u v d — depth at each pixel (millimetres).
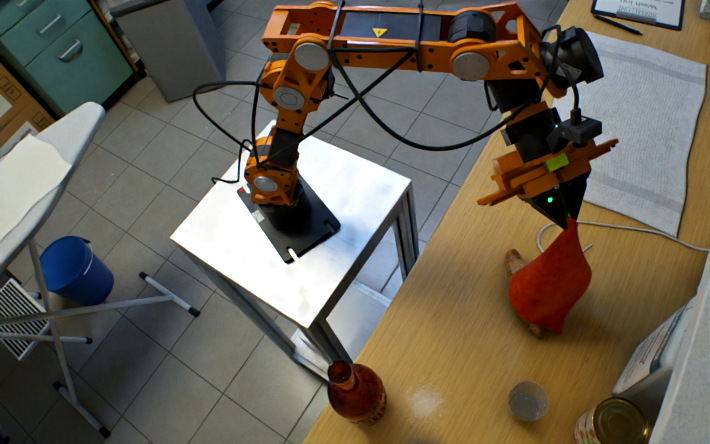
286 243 921
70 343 1965
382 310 1566
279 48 572
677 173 908
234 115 2503
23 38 2091
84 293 1929
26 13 2056
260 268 914
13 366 1949
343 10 577
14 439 1777
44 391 1867
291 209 913
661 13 1150
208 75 2539
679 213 865
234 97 2576
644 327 776
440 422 758
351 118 2355
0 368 1954
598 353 769
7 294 1871
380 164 2183
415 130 2253
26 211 1190
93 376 1870
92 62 2446
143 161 2445
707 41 1083
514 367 782
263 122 2440
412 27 553
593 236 877
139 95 2735
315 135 2336
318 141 1053
